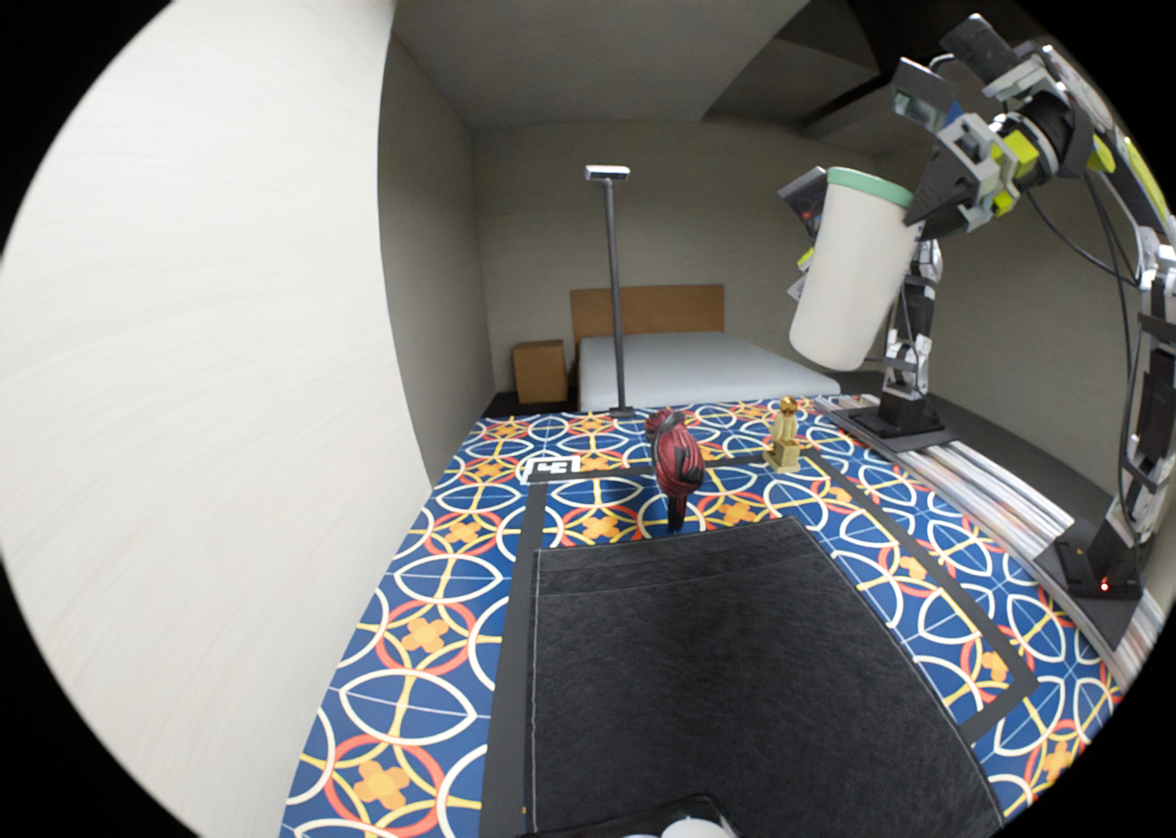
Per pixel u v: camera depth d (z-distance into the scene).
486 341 3.508
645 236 3.282
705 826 0.092
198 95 0.088
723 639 0.293
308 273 0.352
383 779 0.140
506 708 0.235
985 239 1.828
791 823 0.093
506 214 3.141
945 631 0.219
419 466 0.664
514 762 0.181
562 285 3.436
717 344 2.840
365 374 0.499
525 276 3.385
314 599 0.305
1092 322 0.893
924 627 0.236
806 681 0.226
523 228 3.205
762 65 1.782
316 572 0.324
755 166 2.995
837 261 0.220
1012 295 1.709
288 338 0.327
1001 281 1.796
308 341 0.364
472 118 2.461
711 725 0.205
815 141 2.836
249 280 0.254
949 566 0.300
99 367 0.091
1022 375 1.748
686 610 0.337
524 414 3.137
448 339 2.462
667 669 0.269
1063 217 0.860
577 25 1.243
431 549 0.453
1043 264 1.264
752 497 0.529
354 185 0.418
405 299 1.793
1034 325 1.532
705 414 0.869
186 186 0.136
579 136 2.862
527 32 1.276
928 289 0.501
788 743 0.170
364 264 0.484
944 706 0.137
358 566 0.411
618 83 2.059
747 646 0.280
